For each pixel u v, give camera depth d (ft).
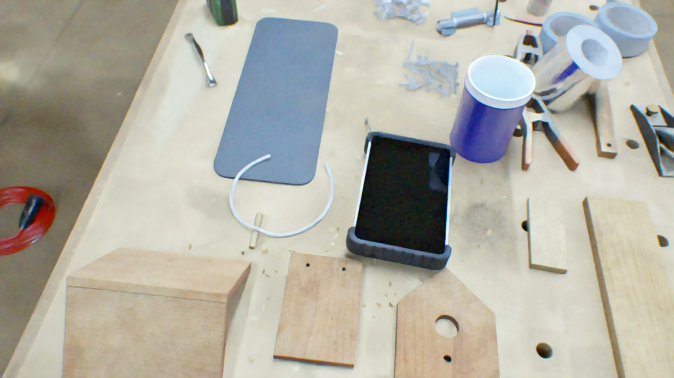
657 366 2.293
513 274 2.590
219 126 3.070
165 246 2.601
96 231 2.635
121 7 8.228
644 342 2.352
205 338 2.119
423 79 3.371
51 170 6.379
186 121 3.082
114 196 2.760
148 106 3.138
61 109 6.953
